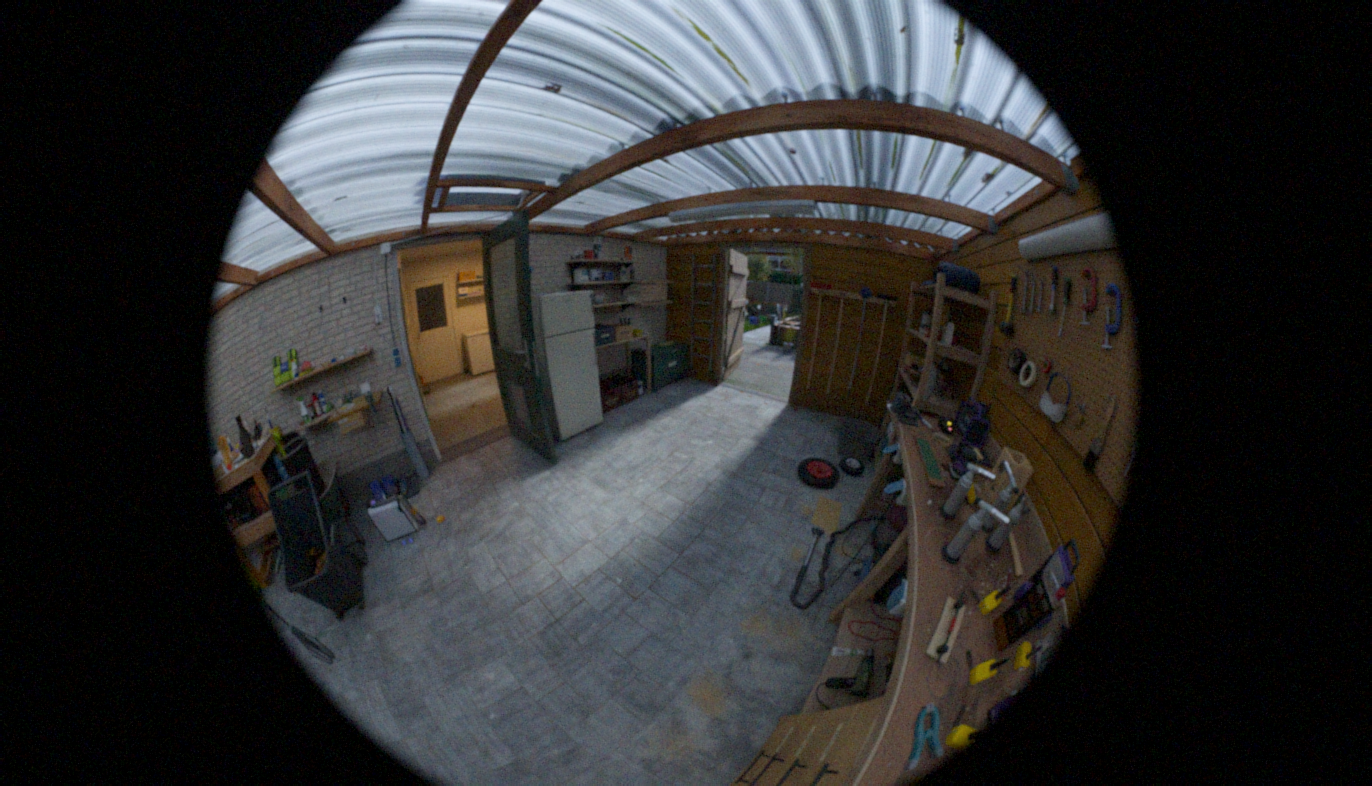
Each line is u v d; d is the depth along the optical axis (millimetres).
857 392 2806
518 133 706
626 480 2068
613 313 3440
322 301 740
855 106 416
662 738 396
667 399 3561
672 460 2334
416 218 1183
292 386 560
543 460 2239
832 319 2777
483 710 318
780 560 1322
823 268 2655
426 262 3377
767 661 741
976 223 665
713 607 1073
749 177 1391
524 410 2706
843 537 1397
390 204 799
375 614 444
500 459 2179
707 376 4157
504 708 378
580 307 2324
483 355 4446
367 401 1078
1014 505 359
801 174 1195
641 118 774
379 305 1222
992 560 262
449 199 1204
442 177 854
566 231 2507
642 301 3788
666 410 3259
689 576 1269
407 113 254
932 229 1269
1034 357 387
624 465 2250
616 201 1973
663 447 2523
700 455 2404
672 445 2557
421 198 967
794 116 564
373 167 403
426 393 3506
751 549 1428
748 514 1714
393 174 540
